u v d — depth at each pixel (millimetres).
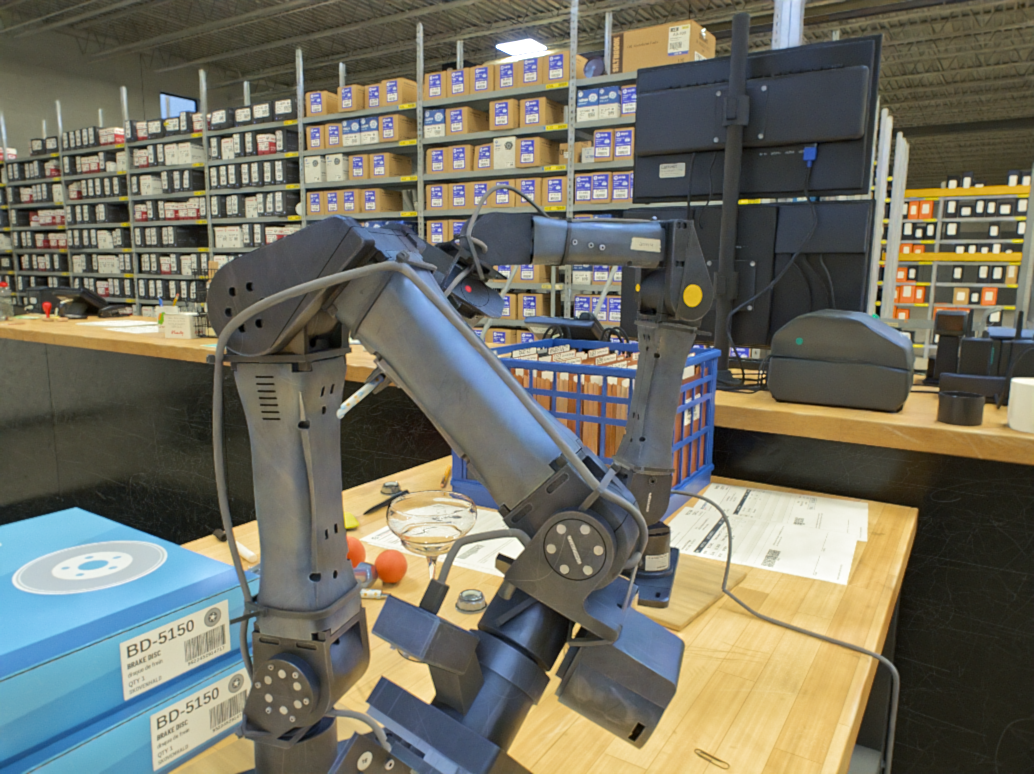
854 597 952
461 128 4744
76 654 546
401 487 1404
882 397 1367
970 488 1280
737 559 1071
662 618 868
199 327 2648
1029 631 1261
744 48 1583
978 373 1502
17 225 7910
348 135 5225
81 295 3558
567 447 419
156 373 2542
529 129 4466
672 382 925
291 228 5703
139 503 2711
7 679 508
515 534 433
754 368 1940
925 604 1343
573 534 425
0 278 8230
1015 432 1217
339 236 436
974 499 1279
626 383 1188
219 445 497
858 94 1519
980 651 1305
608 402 1143
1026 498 1238
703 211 1687
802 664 787
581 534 423
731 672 769
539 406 472
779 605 926
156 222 6588
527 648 452
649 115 1759
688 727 676
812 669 777
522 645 452
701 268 894
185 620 618
